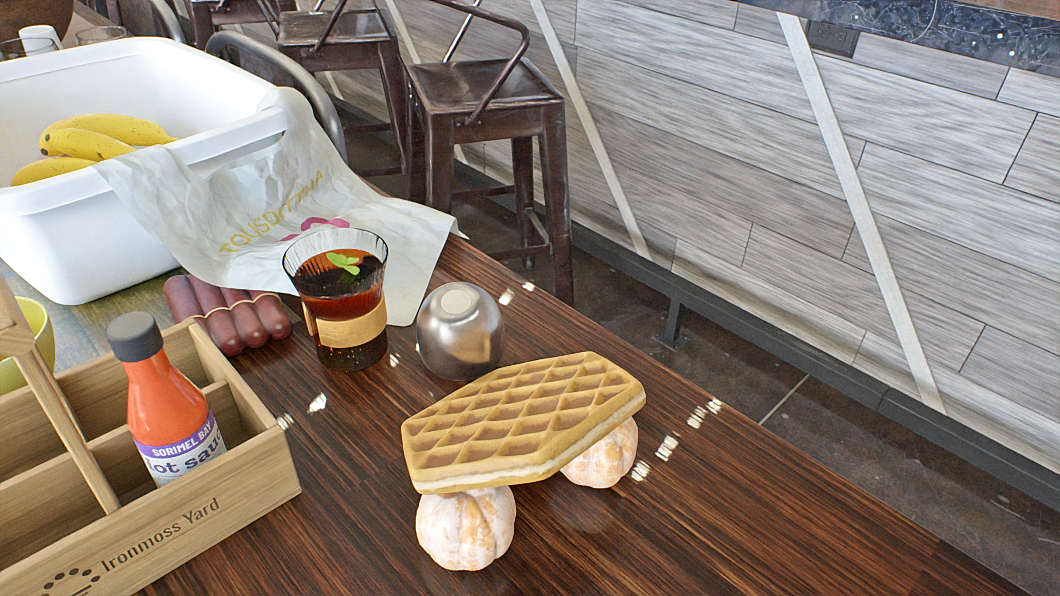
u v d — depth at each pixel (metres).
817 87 1.566
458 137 1.573
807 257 1.777
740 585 0.451
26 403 0.480
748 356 1.993
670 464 0.530
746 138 1.759
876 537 0.483
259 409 0.470
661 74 1.866
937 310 1.588
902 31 1.184
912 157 1.487
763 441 0.552
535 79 1.705
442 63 1.772
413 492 0.502
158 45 0.864
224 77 0.792
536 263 2.346
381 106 2.984
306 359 0.613
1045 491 1.396
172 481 0.420
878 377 1.775
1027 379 1.508
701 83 1.788
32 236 0.589
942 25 1.137
